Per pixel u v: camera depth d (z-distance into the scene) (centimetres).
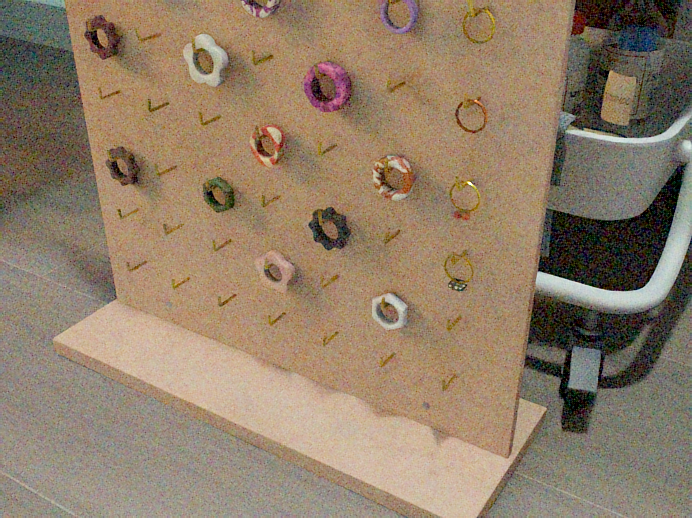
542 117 46.9
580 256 88.9
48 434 64.7
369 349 62.9
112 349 71.5
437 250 55.2
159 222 69.4
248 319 68.9
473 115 49.2
